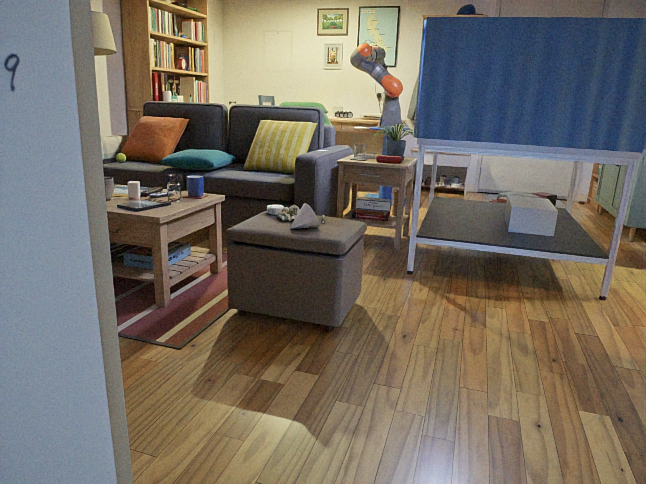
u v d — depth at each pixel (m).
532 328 2.053
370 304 2.242
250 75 5.780
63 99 0.152
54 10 0.144
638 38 2.032
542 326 2.075
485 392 1.577
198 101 4.966
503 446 1.323
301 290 1.913
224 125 3.514
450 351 1.836
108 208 2.095
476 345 1.890
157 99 4.246
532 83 2.211
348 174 3.034
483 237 2.596
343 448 1.297
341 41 5.352
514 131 2.285
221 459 1.238
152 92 4.211
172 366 1.661
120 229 2.076
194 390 1.529
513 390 1.592
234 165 3.442
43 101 0.145
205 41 4.951
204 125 3.524
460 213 3.161
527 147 2.303
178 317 2.023
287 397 1.514
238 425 1.373
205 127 3.524
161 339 1.833
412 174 3.292
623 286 2.592
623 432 1.392
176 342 1.816
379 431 1.370
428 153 5.104
